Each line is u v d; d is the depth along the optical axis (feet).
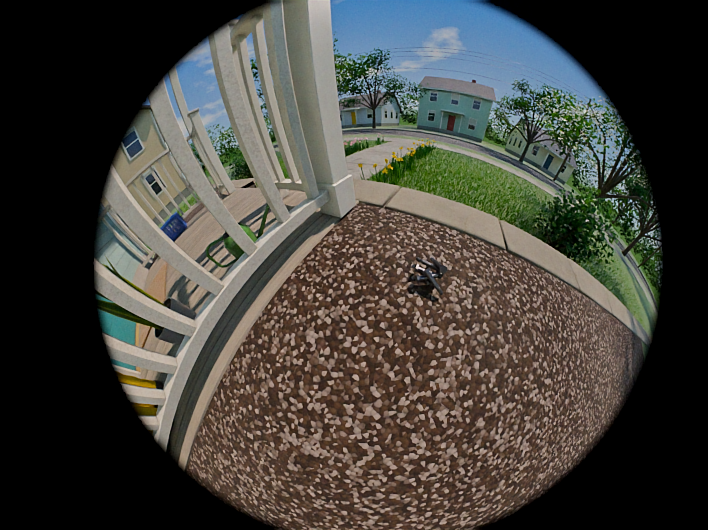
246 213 2.097
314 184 1.248
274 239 1.059
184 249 1.661
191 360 0.406
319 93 0.636
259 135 1.247
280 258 1.368
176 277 1.184
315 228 1.635
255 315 0.984
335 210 1.659
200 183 0.376
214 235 1.792
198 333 0.503
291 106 0.599
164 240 0.263
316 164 1.240
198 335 0.501
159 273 1.169
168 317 0.297
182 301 0.943
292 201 2.130
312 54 0.326
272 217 1.884
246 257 0.883
